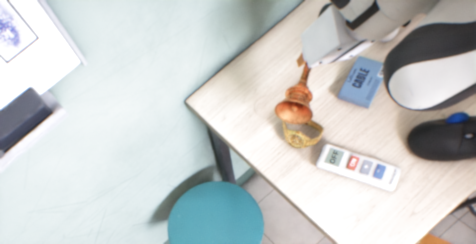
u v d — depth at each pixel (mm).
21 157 602
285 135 700
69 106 591
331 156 667
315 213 661
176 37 636
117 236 1072
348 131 696
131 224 1075
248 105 753
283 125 709
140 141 795
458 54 347
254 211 984
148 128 780
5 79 470
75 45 498
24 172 632
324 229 650
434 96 383
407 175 651
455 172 637
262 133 729
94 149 713
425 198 633
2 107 497
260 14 745
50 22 455
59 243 885
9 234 730
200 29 661
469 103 669
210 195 1022
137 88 667
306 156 697
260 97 754
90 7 488
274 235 1409
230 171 1125
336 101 719
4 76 467
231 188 1017
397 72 390
